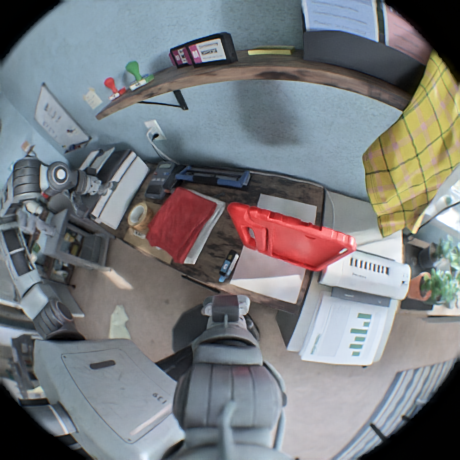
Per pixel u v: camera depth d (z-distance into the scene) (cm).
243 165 66.2
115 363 21.3
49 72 24.8
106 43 21.2
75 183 27.5
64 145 101.7
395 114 18.4
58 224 104.2
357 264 35.8
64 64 24.1
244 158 62.0
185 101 44.1
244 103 39.1
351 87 10.8
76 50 19.8
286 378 76.1
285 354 85.8
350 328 33.1
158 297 127.9
